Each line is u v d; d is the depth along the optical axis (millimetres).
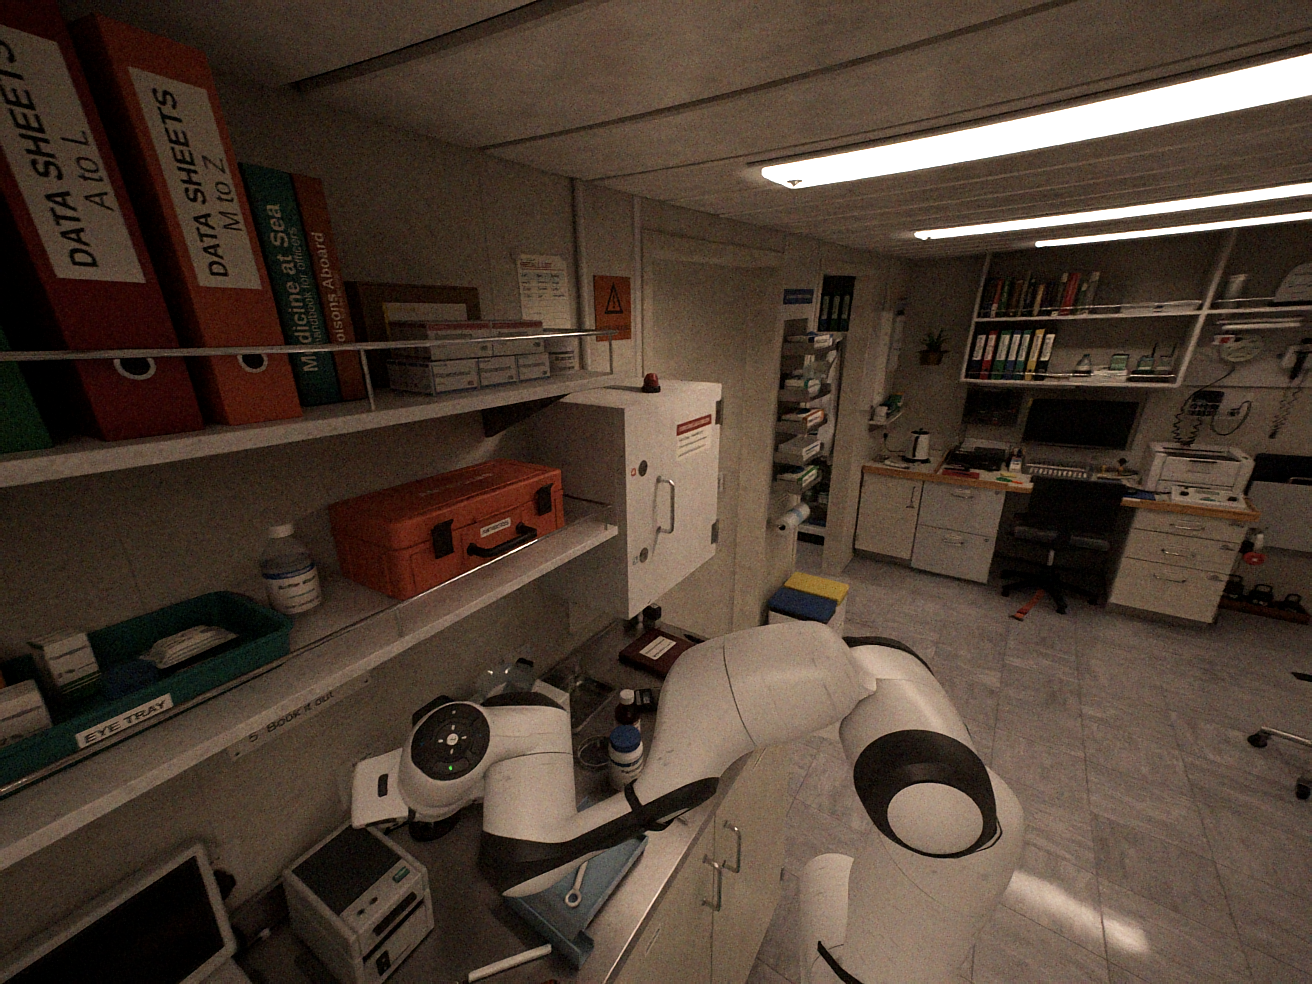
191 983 806
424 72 709
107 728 589
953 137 972
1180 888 2045
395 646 756
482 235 1083
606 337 1432
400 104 820
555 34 606
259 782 931
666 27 592
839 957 642
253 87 774
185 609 769
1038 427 3958
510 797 582
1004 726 2709
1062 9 614
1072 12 618
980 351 3941
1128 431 3729
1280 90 859
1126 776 2468
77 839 771
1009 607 3723
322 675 695
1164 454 3468
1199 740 2678
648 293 1536
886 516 4172
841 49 656
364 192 899
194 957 804
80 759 581
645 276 1511
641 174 1226
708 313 2545
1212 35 712
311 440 891
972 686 2972
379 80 739
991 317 3873
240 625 783
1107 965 1815
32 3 443
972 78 766
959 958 571
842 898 695
